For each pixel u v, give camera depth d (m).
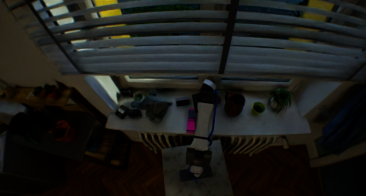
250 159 1.617
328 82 0.754
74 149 0.929
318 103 0.841
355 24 0.526
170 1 0.367
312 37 0.395
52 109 1.134
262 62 0.518
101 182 1.532
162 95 1.194
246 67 0.562
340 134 0.683
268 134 0.962
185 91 1.205
